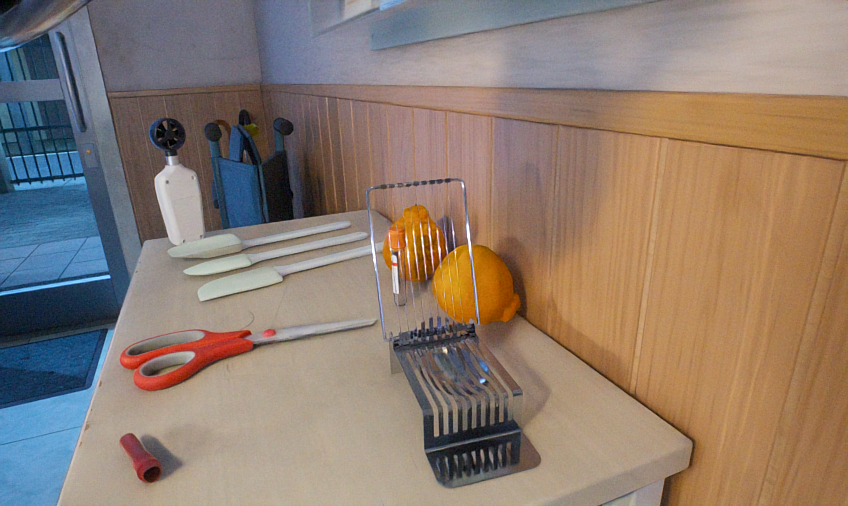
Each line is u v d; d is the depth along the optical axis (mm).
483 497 270
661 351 327
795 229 237
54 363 1958
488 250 437
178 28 2041
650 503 318
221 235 686
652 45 305
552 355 401
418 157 658
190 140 2177
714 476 303
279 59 1668
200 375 394
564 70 383
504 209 481
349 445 313
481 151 504
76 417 1640
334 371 393
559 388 360
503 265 438
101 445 320
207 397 366
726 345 281
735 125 252
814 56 225
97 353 2027
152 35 2015
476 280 418
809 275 234
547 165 408
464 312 427
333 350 423
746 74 255
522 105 420
